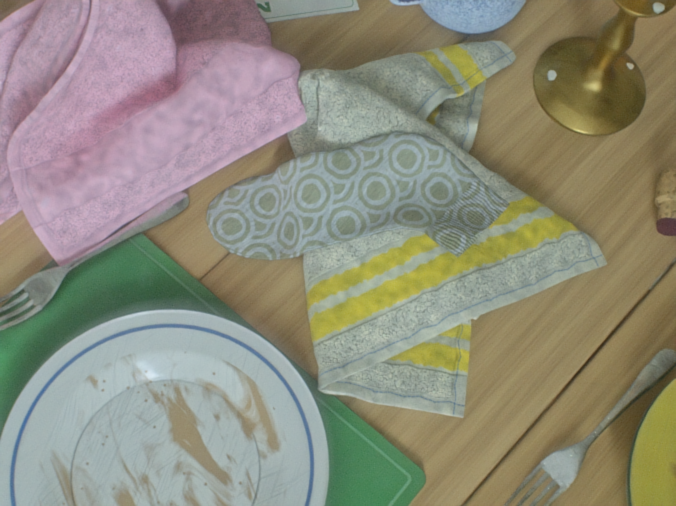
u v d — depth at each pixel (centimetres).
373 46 77.6
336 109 69.7
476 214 69.5
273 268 69.8
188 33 76.2
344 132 70.1
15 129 68.3
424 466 65.2
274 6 78.2
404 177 69.7
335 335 66.5
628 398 67.3
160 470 62.5
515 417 66.9
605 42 70.9
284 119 70.6
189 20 76.4
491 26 76.9
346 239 67.8
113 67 68.3
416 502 64.2
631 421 67.4
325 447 62.4
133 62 68.7
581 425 67.0
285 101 70.1
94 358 63.8
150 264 68.5
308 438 62.7
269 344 64.7
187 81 67.3
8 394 64.3
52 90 62.0
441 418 66.5
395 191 69.4
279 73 69.6
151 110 66.8
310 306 67.4
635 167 75.1
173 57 69.7
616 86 75.7
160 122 66.8
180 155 68.5
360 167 69.3
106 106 69.6
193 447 63.2
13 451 61.0
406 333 67.1
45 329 66.2
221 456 63.1
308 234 68.2
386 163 69.4
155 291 67.8
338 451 64.5
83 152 67.8
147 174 67.9
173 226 70.4
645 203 74.0
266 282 69.3
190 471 62.6
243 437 63.7
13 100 68.9
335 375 65.4
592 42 78.0
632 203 73.9
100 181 66.8
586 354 69.0
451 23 76.8
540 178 74.2
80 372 63.4
